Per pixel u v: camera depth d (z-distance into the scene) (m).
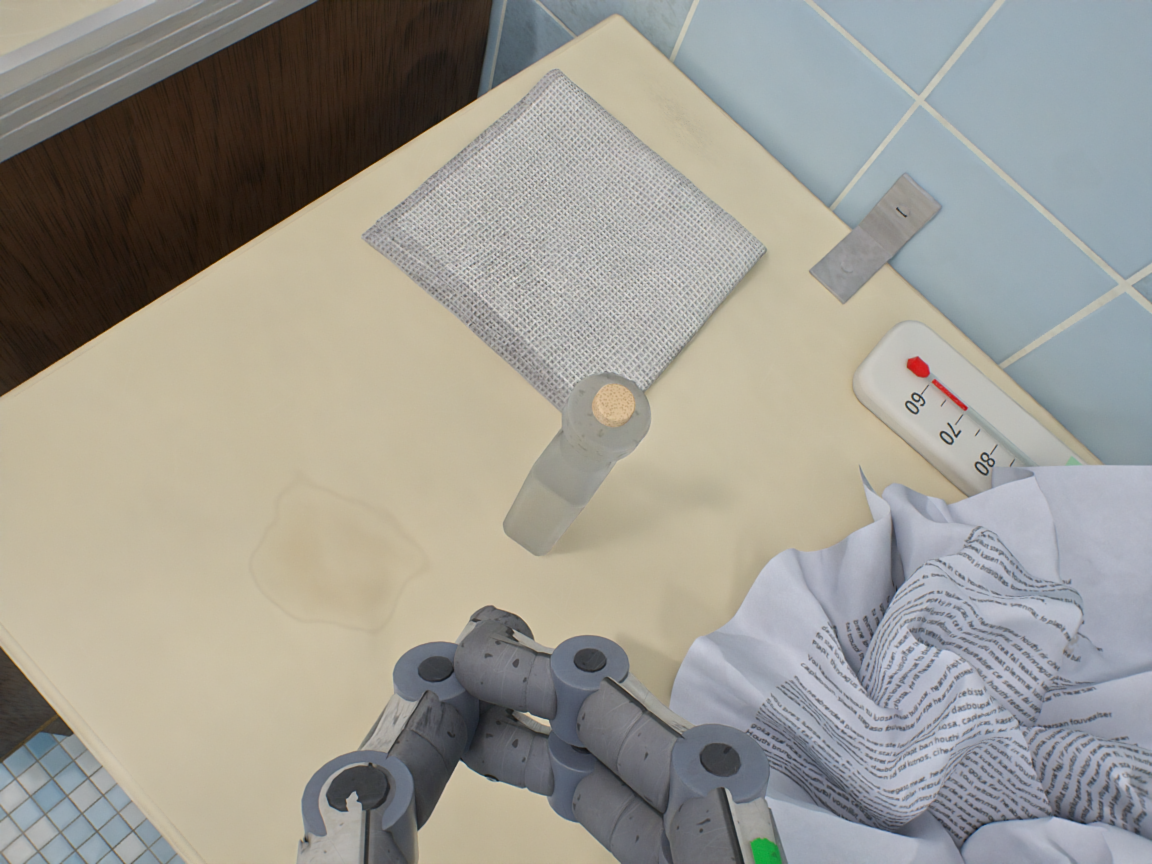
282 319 0.338
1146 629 0.358
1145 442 0.386
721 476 0.356
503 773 0.191
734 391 0.371
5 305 0.396
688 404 0.364
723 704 0.313
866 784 0.277
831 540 0.356
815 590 0.345
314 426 0.326
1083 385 0.390
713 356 0.375
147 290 0.466
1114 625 0.357
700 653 0.302
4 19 0.304
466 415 0.341
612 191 0.386
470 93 0.563
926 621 0.298
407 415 0.335
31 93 0.309
